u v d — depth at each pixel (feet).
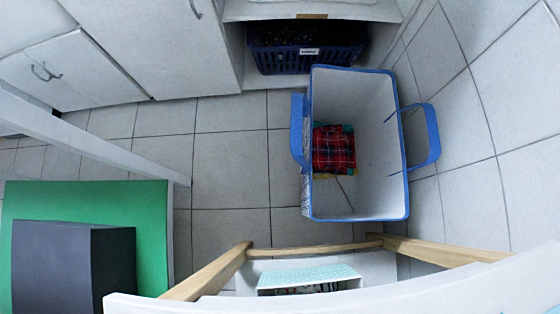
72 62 1.978
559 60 0.657
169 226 2.217
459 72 1.395
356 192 2.988
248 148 3.157
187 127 3.230
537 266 0.591
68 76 2.190
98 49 1.916
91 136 1.213
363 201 2.742
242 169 3.078
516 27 0.858
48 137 0.882
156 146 3.146
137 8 1.523
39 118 0.817
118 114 3.284
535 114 0.833
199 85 2.812
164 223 2.145
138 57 2.115
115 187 2.228
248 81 3.115
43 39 1.565
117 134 3.190
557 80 0.685
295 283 1.683
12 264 1.320
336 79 2.264
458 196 1.483
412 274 2.076
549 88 0.735
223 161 3.103
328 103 2.777
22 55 1.631
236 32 2.634
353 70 2.075
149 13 1.601
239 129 3.230
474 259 1.012
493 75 1.091
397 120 1.948
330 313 0.579
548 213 0.754
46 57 1.783
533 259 0.600
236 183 3.026
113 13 1.506
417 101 2.007
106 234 1.655
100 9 1.429
